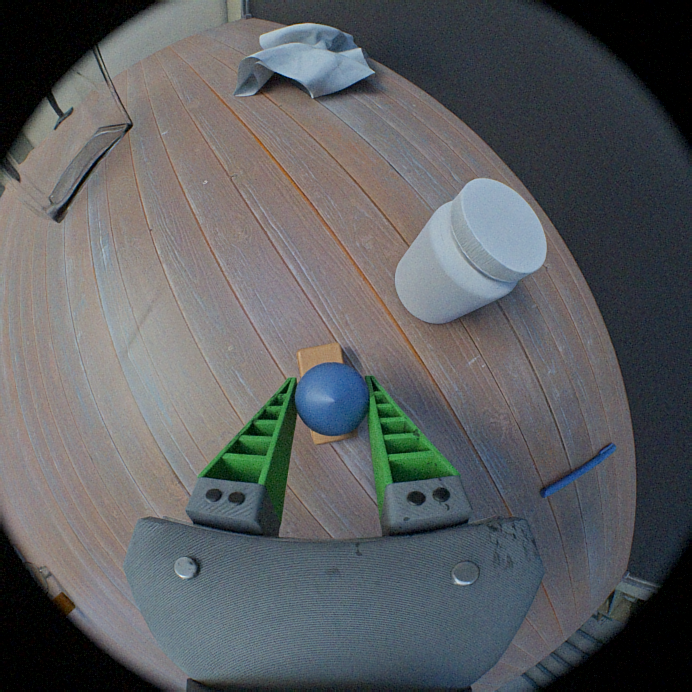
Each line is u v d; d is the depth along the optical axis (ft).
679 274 0.310
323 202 0.617
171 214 0.564
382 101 0.712
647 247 0.403
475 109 0.659
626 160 0.309
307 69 0.555
